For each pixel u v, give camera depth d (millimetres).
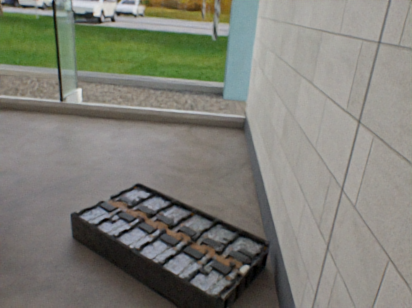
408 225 665
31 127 3519
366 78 900
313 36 1429
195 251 1706
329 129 1146
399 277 680
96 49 9535
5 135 3271
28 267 1724
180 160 3059
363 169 874
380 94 818
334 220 1037
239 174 2893
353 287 876
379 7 860
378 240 772
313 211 1241
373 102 850
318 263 1145
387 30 810
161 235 1831
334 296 991
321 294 1095
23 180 2516
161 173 2795
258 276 1796
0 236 1924
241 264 1663
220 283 1537
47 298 1558
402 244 679
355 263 876
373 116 844
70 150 3070
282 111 1924
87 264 1776
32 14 21533
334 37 1172
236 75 5320
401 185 699
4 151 2944
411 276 643
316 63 1354
